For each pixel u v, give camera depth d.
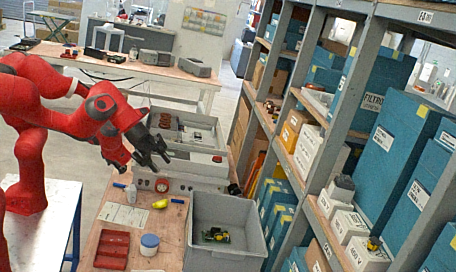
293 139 1.471
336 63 1.715
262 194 1.727
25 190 1.414
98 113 1.006
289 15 1.943
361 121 1.172
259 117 2.005
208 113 4.126
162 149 1.169
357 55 1.024
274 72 2.298
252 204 1.601
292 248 1.317
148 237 1.346
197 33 6.745
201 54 6.936
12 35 7.249
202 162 1.745
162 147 1.189
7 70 1.124
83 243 2.342
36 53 3.456
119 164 1.373
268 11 2.415
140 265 1.285
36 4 8.905
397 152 0.958
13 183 1.599
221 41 6.868
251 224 1.549
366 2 1.014
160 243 1.427
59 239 1.365
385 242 0.951
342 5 1.178
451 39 1.024
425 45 8.639
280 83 2.334
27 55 1.250
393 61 1.089
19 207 1.437
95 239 1.343
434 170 0.814
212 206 1.596
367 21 0.989
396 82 1.125
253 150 2.375
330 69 1.670
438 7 0.695
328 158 1.159
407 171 0.932
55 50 3.735
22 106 0.857
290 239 1.295
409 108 0.933
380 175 1.017
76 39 6.931
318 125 1.485
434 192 0.635
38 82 1.176
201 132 2.279
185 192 1.791
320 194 1.151
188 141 2.023
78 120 1.026
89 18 6.093
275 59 2.047
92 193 2.894
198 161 1.744
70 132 1.057
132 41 6.418
